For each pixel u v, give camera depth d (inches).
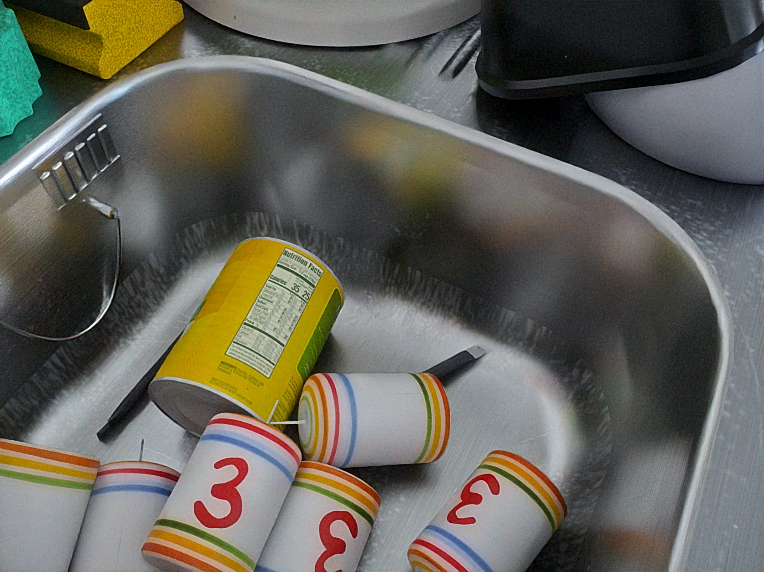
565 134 13.54
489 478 13.30
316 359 15.47
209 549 11.21
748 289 11.32
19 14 14.23
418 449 14.04
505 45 12.85
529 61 12.70
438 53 15.06
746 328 10.84
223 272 15.35
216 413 13.97
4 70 12.41
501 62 13.15
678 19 11.18
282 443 12.57
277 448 12.48
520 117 13.81
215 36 15.18
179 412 14.72
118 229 15.09
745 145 11.76
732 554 8.68
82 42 13.84
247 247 15.50
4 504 11.39
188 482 11.97
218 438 12.38
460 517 12.79
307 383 14.21
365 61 14.79
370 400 13.63
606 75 12.14
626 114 12.76
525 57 12.70
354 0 14.83
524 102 14.10
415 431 13.87
